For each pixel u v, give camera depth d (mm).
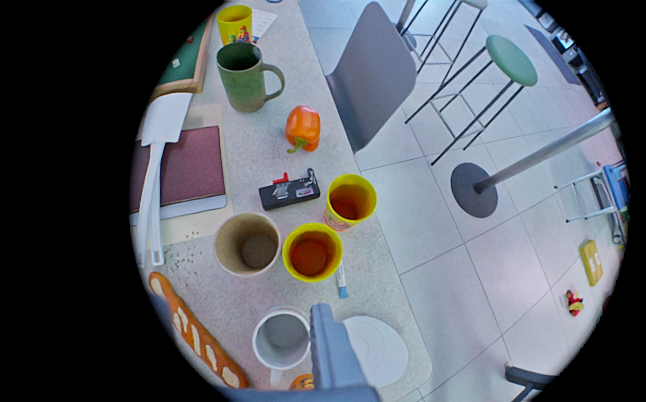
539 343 1391
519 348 1323
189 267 332
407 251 1278
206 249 350
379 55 684
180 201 350
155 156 332
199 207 362
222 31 384
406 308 436
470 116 1885
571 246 1843
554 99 2738
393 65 645
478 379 1165
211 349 287
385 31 637
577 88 3427
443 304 1248
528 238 1660
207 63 454
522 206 1750
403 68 616
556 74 3172
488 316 1322
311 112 428
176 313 283
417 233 1338
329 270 321
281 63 523
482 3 1118
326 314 106
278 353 316
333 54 1584
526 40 3203
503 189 1730
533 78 966
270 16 556
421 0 2376
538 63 3001
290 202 410
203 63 430
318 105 519
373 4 647
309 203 438
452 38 2269
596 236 2077
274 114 473
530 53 3028
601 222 2214
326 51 1571
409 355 407
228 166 406
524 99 2375
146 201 307
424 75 1856
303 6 1669
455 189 1533
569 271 1731
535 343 1379
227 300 338
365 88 776
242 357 317
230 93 395
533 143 2124
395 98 667
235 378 287
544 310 1497
